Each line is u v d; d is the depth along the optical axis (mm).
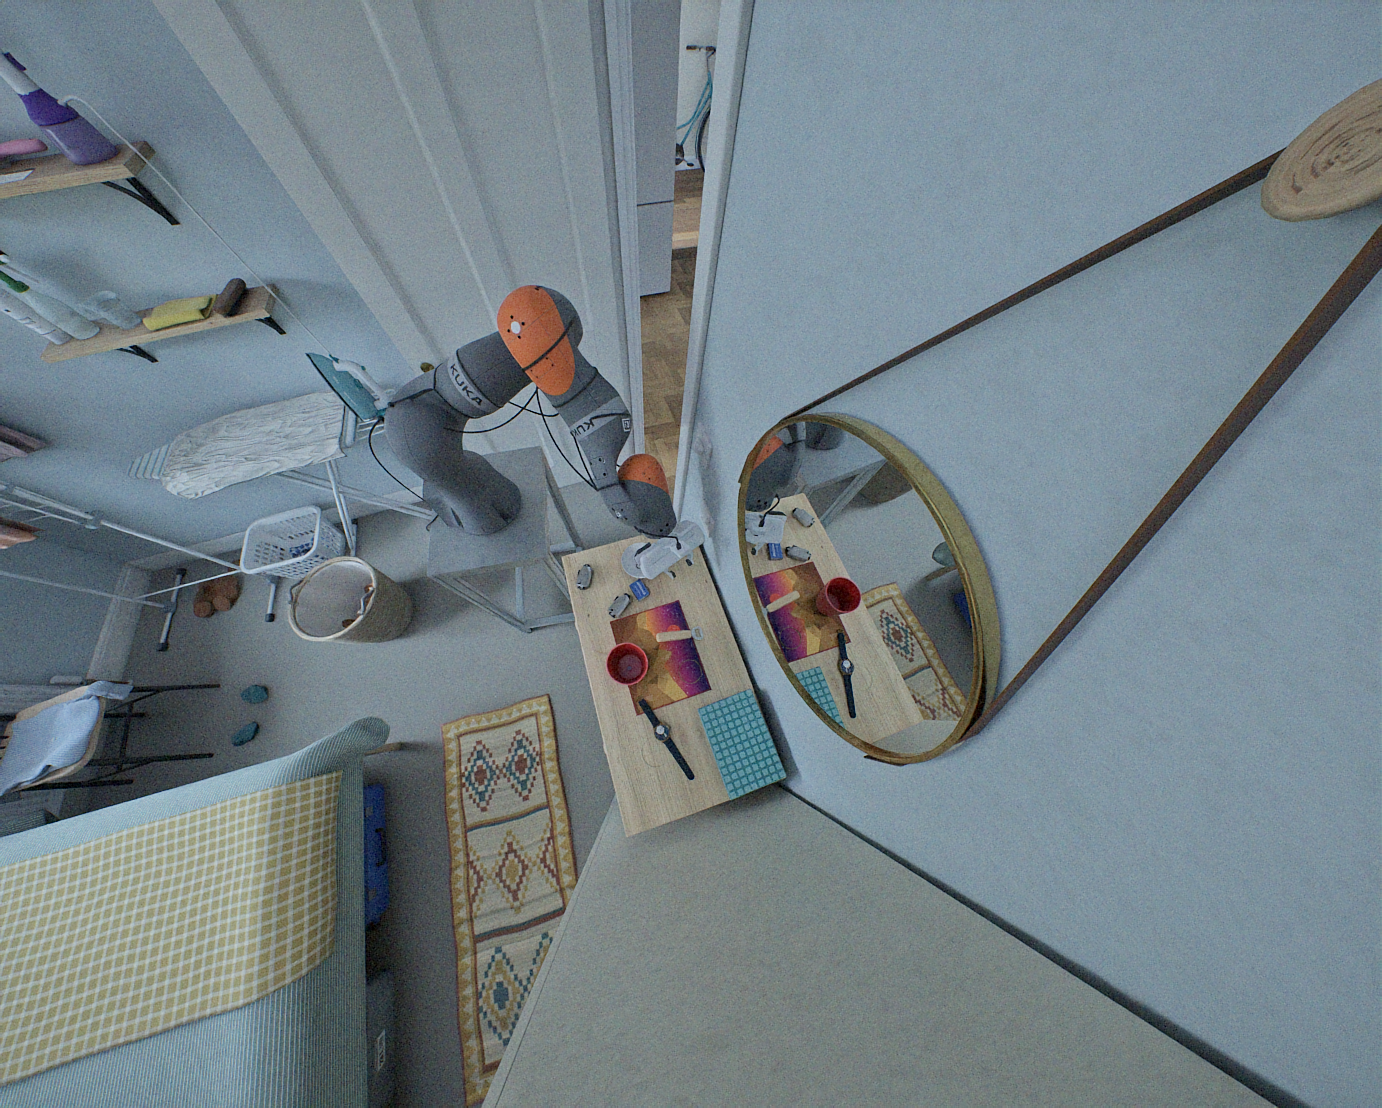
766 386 505
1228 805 168
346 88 724
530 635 1918
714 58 3578
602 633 979
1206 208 131
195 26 598
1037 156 173
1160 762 191
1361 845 132
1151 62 132
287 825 1071
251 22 619
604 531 2178
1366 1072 141
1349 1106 148
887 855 514
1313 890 147
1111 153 150
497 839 1539
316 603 1676
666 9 1739
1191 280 140
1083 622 213
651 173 2352
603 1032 347
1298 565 133
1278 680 145
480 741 1700
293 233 1017
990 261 208
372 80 727
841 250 312
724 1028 312
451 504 1013
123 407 1262
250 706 1738
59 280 933
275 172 785
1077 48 149
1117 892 227
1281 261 119
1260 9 108
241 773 1142
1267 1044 170
